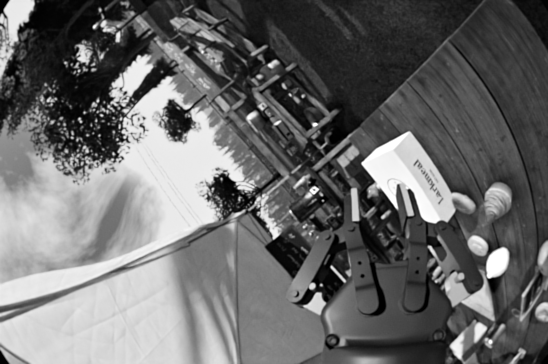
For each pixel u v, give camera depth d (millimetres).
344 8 952
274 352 1662
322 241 131
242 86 4793
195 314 1051
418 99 286
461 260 75
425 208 388
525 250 143
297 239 2619
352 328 81
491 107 146
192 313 1026
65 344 191
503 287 230
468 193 295
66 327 242
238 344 1565
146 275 808
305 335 2076
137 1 796
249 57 2295
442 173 351
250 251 2585
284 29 1718
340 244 131
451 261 82
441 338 52
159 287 860
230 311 1674
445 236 91
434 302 69
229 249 2245
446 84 205
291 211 2290
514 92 91
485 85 138
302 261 2592
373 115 457
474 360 891
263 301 2106
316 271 116
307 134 2109
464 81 168
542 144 72
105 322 430
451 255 82
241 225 2798
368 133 544
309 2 1124
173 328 798
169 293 915
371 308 79
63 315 259
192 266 1287
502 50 73
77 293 373
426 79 236
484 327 351
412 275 83
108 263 466
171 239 980
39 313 160
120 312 535
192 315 1015
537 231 109
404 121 368
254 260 2512
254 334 1721
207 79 2764
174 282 1008
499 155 172
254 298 2072
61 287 291
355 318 85
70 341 221
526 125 93
